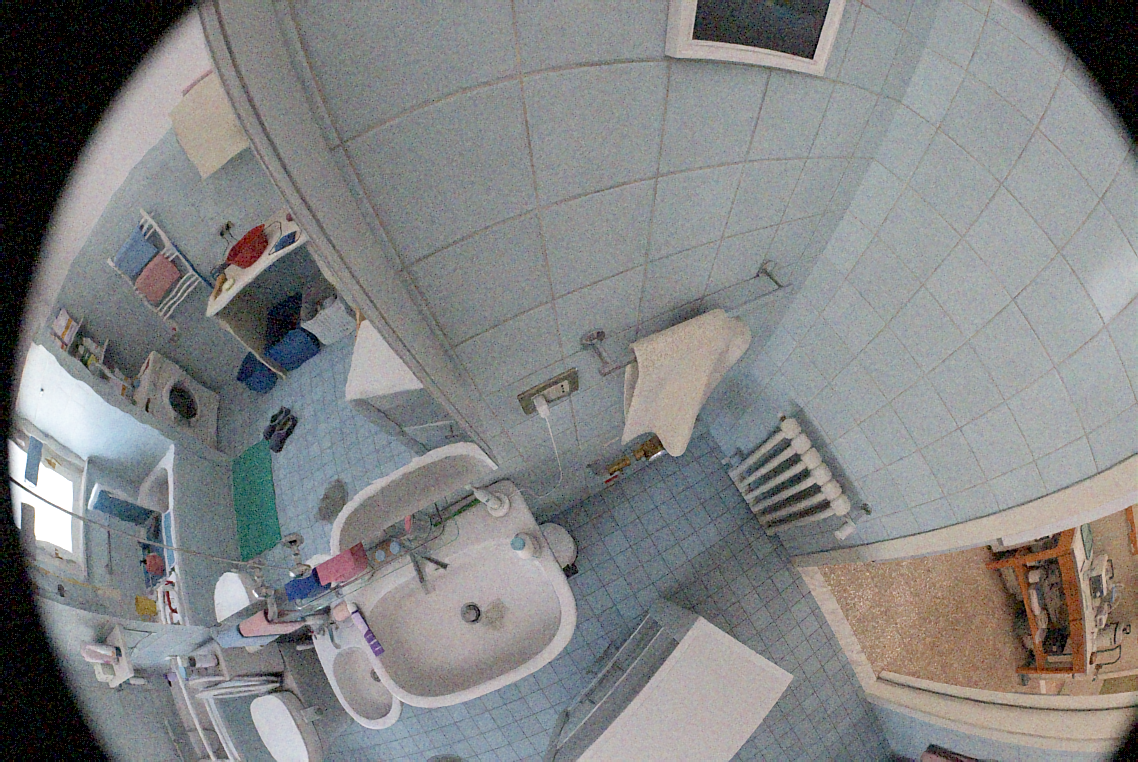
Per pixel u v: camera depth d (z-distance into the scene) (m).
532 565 0.959
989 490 0.536
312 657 1.220
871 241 0.600
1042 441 0.371
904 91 0.301
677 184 0.387
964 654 1.325
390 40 0.115
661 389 0.749
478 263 0.356
